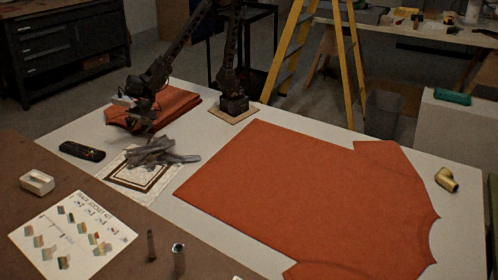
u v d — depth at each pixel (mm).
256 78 3338
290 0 6600
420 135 2312
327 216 942
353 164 1145
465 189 1043
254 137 1291
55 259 721
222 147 1231
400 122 2833
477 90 3371
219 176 1092
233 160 1166
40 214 833
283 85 3214
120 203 866
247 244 866
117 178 1085
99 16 3478
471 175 1101
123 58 3901
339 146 1239
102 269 700
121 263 713
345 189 1038
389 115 2296
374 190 1034
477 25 2758
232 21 1332
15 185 926
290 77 3142
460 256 833
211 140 1281
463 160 2210
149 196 1014
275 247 854
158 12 4717
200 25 4629
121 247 747
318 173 1105
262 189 1039
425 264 810
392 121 2305
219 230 906
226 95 1432
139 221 813
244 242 871
